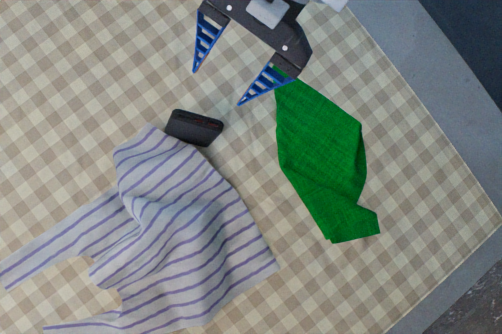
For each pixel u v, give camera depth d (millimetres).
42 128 933
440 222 919
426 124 936
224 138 932
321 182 923
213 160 928
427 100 941
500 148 933
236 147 931
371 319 903
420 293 907
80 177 925
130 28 950
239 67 944
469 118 938
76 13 953
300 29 715
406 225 918
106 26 950
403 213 920
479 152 932
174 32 950
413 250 914
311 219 919
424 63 948
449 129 936
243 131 933
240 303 906
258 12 631
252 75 943
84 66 943
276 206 921
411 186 925
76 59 945
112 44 947
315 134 931
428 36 953
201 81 941
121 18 952
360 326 902
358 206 907
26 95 938
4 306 904
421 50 950
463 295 904
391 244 915
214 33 750
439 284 909
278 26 699
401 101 940
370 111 938
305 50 704
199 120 789
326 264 912
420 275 910
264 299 906
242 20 714
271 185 925
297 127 932
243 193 923
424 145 932
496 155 932
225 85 941
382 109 938
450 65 948
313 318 903
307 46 716
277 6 635
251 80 942
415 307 906
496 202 923
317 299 906
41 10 953
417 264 912
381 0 959
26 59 944
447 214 920
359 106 938
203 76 942
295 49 703
